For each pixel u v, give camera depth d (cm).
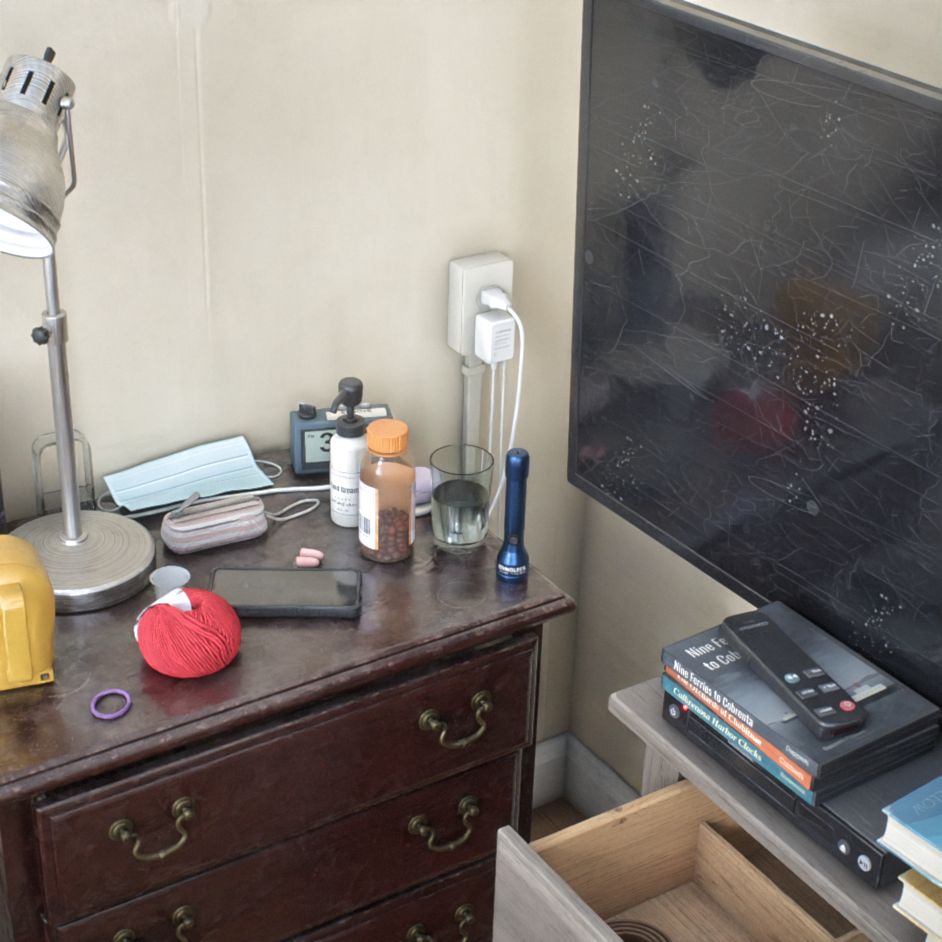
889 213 136.5
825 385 148.0
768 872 166.7
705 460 164.0
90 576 185.1
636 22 154.1
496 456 239.5
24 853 169.1
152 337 202.8
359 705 180.3
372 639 182.1
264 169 201.4
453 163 215.3
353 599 186.1
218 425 212.9
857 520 149.6
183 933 182.3
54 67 164.0
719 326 156.9
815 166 141.5
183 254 200.4
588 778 266.9
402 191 213.0
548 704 266.5
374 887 195.2
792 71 140.5
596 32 158.9
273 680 175.5
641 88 156.1
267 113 198.6
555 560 254.2
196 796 172.9
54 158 162.7
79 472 205.1
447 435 233.2
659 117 155.3
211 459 210.8
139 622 177.0
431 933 203.8
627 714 158.0
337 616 185.1
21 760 163.4
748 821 146.1
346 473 197.7
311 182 205.5
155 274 199.5
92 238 193.4
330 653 179.8
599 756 266.0
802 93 140.3
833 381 147.0
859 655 152.1
